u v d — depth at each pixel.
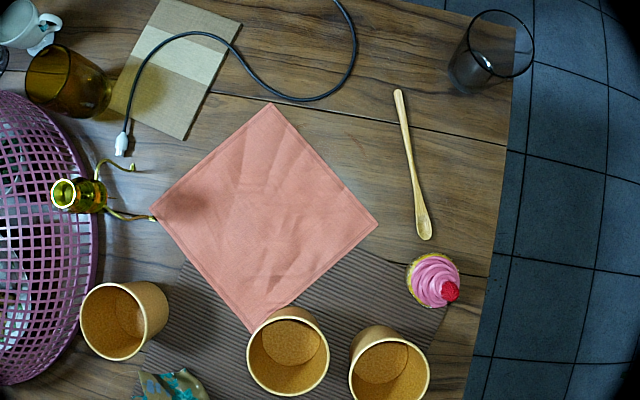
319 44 0.413
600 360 1.132
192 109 0.406
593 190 1.157
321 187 0.405
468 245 0.404
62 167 0.408
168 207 0.404
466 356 0.398
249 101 0.410
